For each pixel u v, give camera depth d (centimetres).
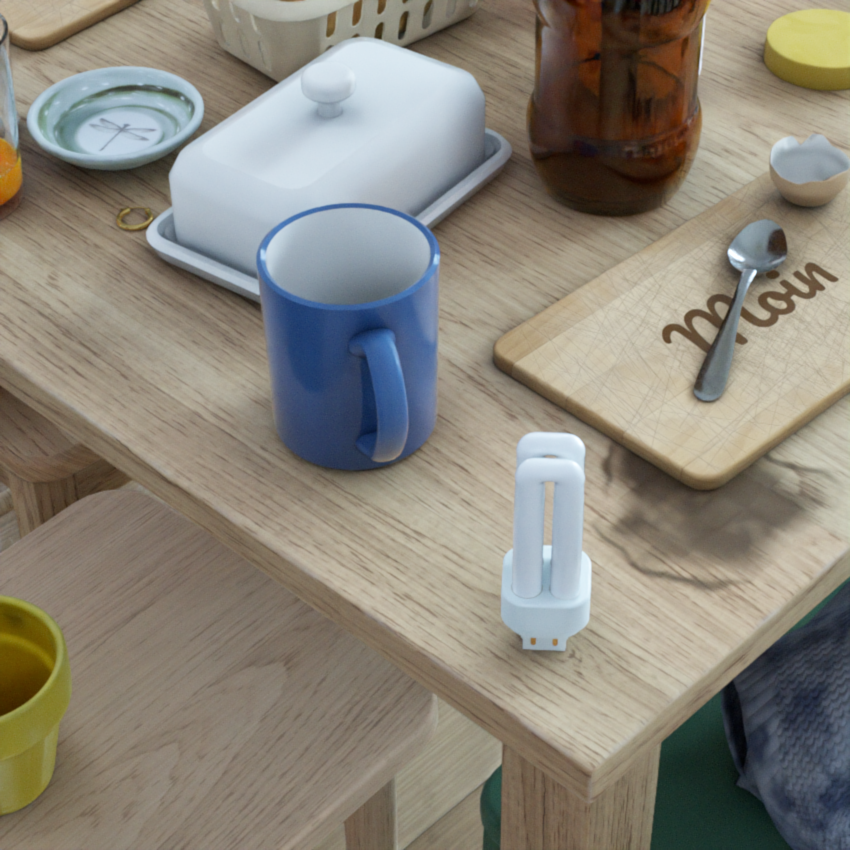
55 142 111.6
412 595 86.3
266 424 95.0
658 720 81.4
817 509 90.0
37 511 141.1
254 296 101.3
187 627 127.3
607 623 84.9
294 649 125.8
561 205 108.4
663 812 114.5
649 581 86.7
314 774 118.2
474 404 95.9
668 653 83.6
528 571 79.9
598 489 91.2
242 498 91.1
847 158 106.0
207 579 130.5
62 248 106.0
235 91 117.7
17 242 106.5
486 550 88.3
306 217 91.3
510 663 83.3
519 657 83.5
